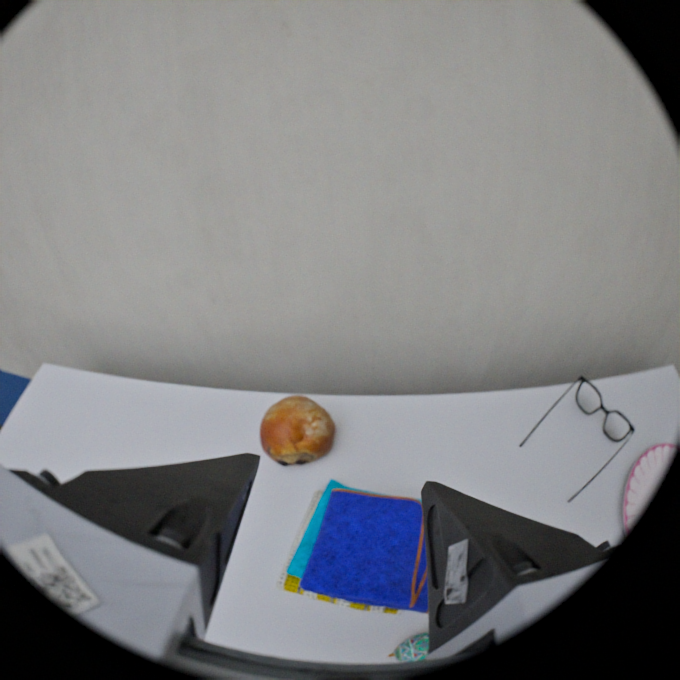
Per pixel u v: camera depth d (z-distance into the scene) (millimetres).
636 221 397
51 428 508
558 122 355
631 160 345
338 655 223
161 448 483
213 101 416
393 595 257
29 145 466
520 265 490
